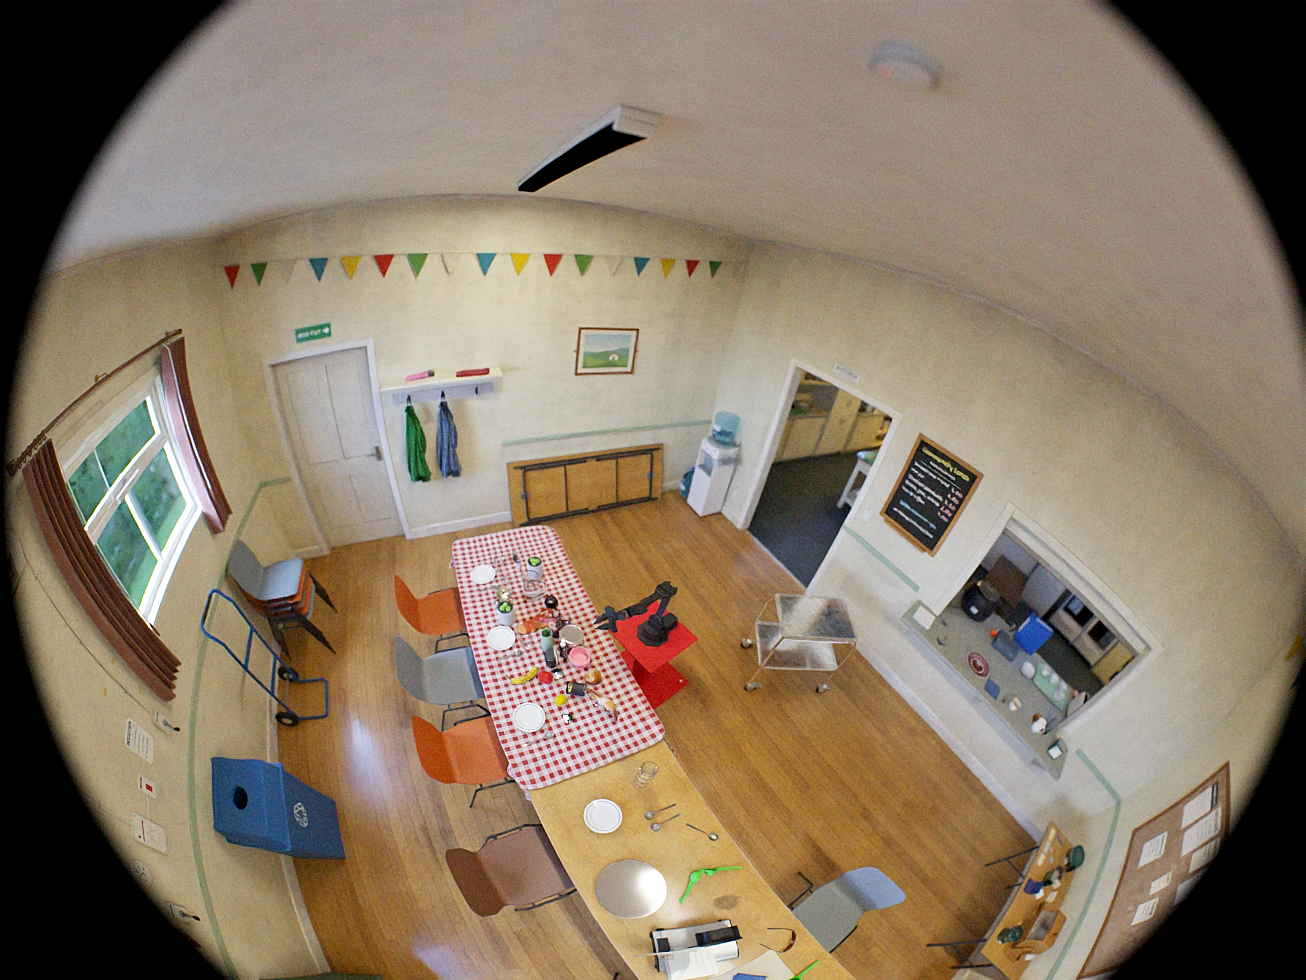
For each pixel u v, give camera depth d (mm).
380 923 691
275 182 644
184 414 952
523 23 260
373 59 229
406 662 1794
